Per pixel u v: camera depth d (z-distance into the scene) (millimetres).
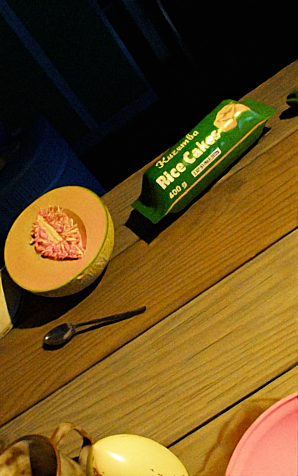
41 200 774
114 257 759
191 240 695
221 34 2688
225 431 506
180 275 666
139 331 644
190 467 500
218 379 546
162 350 606
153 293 670
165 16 2395
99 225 706
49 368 680
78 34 2229
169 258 695
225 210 697
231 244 654
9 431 646
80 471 507
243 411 509
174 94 2541
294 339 530
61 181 1339
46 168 1304
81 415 606
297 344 525
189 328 606
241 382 530
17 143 1395
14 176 1262
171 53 2834
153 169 713
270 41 2409
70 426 518
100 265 694
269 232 635
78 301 732
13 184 1257
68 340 694
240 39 2556
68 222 736
